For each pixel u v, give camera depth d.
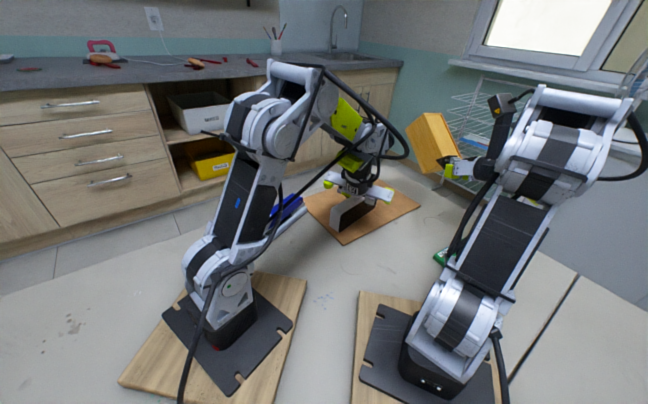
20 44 1.343
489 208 0.289
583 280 0.559
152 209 1.691
